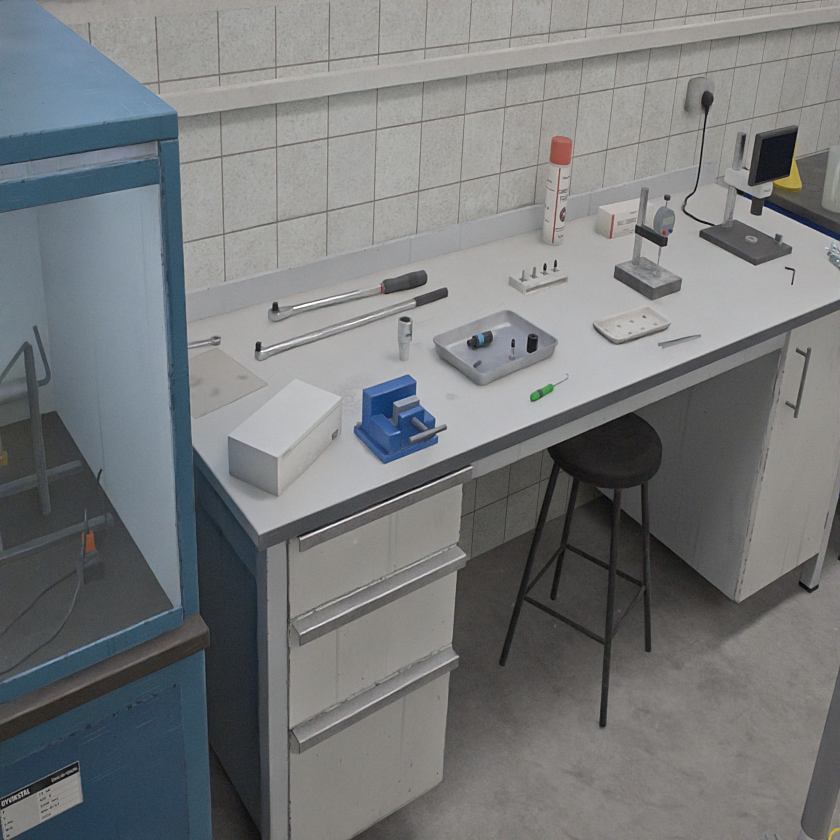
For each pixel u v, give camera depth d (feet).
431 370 7.650
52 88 4.738
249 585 6.946
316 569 6.486
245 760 7.676
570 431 7.626
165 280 4.847
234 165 7.886
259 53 7.703
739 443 9.756
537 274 8.990
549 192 9.576
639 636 10.403
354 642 6.929
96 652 5.202
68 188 4.329
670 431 10.483
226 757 8.047
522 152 9.676
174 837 5.964
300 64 7.943
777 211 11.501
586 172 10.299
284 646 6.539
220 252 8.063
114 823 5.649
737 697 9.810
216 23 7.419
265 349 7.605
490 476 10.952
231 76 7.627
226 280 8.180
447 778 8.823
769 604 10.932
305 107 8.096
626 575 9.956
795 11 11.453
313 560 6.445
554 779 8.888
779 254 9.832
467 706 9.497
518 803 8.662
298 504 6.223
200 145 7.659
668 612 10.724
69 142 4.340
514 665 9.960
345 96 8.287
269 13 7.645
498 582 10.932
